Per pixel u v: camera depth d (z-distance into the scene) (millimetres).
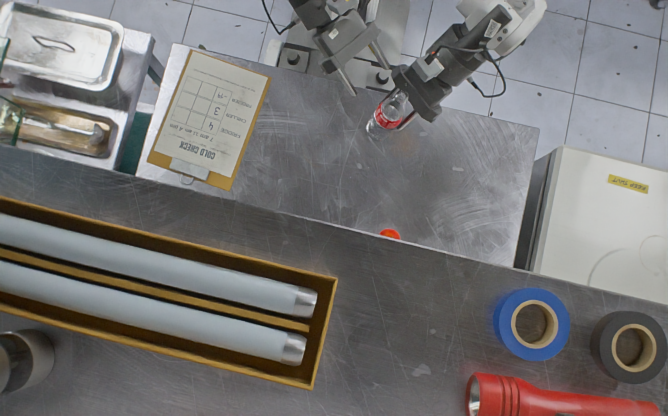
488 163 1449
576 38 2383
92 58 1359
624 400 476
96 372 497
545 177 1519
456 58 960
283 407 494
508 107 2344
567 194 1439
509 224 1429
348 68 2164
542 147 2323
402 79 1037
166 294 484
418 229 1427
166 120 1455
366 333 502
